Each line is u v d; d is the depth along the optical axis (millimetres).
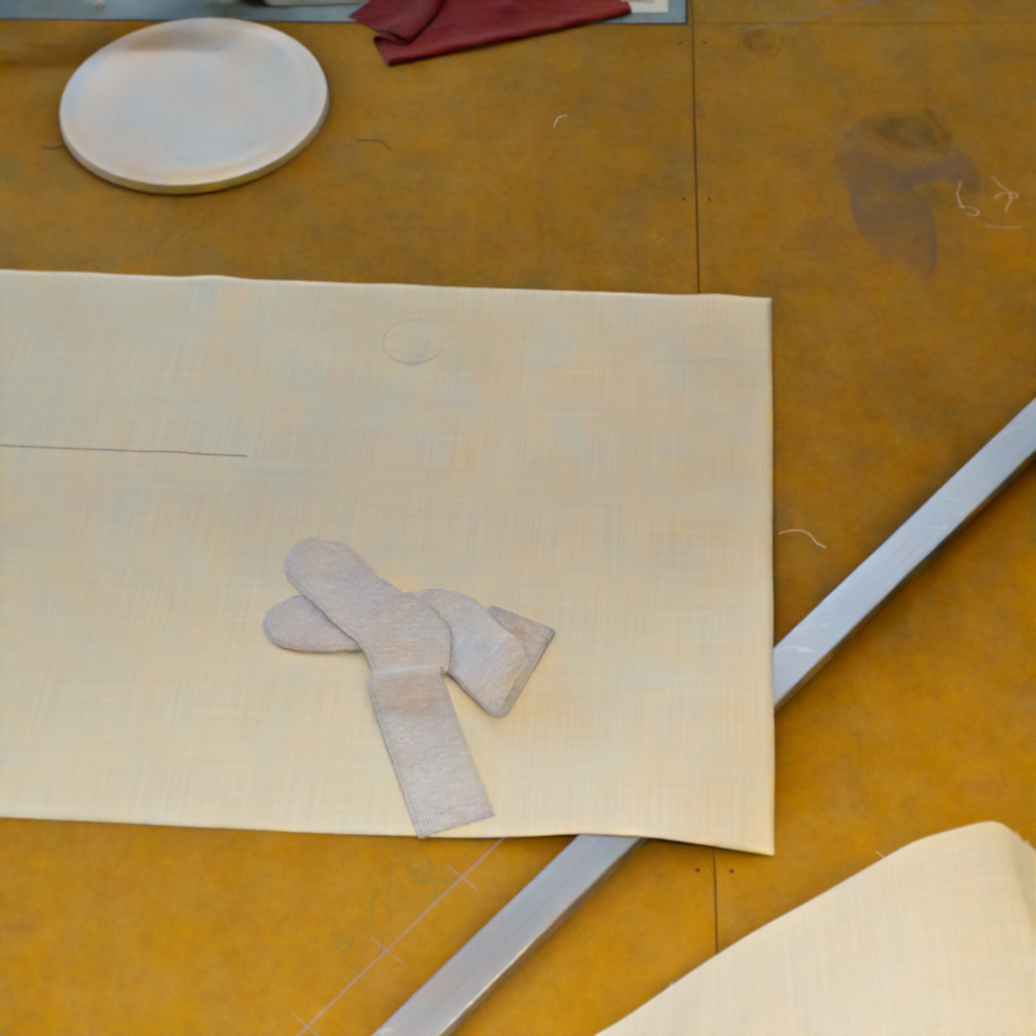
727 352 2153
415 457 2068
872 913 1539
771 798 1779
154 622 1937
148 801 1804
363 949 1702
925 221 2283
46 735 1854
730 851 1754
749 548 1975
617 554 1976
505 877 1743
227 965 1696
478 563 1973
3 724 1864
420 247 2281
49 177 2379
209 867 1759
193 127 2414
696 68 2480
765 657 1866
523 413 2105
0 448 2093
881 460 2048
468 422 2096
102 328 2207
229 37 2529
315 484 2047
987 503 1998
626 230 2289
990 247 2252
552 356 2158
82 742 1847
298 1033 1654
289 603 1939
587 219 2303
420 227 2303
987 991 1509
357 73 2493
